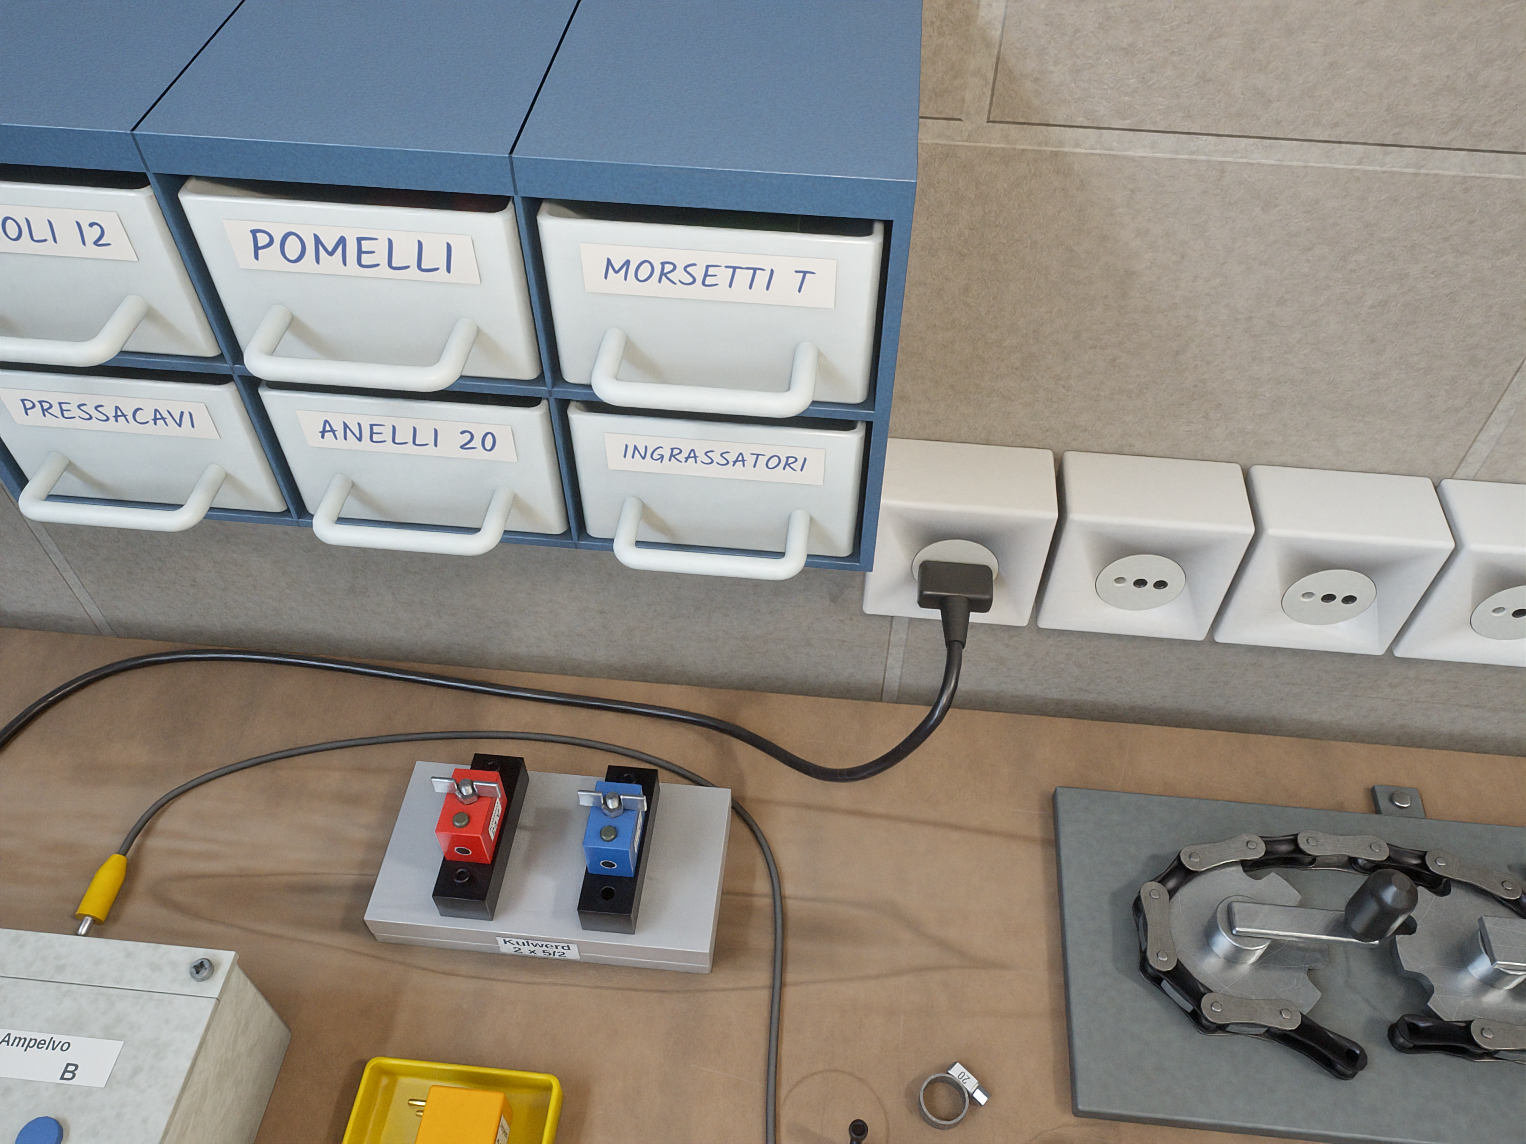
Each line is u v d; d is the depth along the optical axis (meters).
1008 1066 0.570
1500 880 0.604
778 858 0.639
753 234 0.319
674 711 0.688
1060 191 0.471
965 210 0.481
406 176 0.314
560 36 0.349
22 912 0.615
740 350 0.349
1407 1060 0.563
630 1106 0.557
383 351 0.362
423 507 0.414
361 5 0.361
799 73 0.337
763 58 0.342
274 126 0.314
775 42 0.348
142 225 0.335
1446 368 0.516
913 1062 0.571
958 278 0.505
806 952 0.606
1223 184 0.462
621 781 0.606
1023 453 0.569
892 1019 0.584
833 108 0.324
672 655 0.729
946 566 0.569
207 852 0.638
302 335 0.360
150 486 0.419
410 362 0.364
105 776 0.667
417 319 0.351
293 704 0.700
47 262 0.348
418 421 0.382
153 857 0.635
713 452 0.380
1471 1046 0.552
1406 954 0.584
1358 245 0.476
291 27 0.351
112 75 0.331
